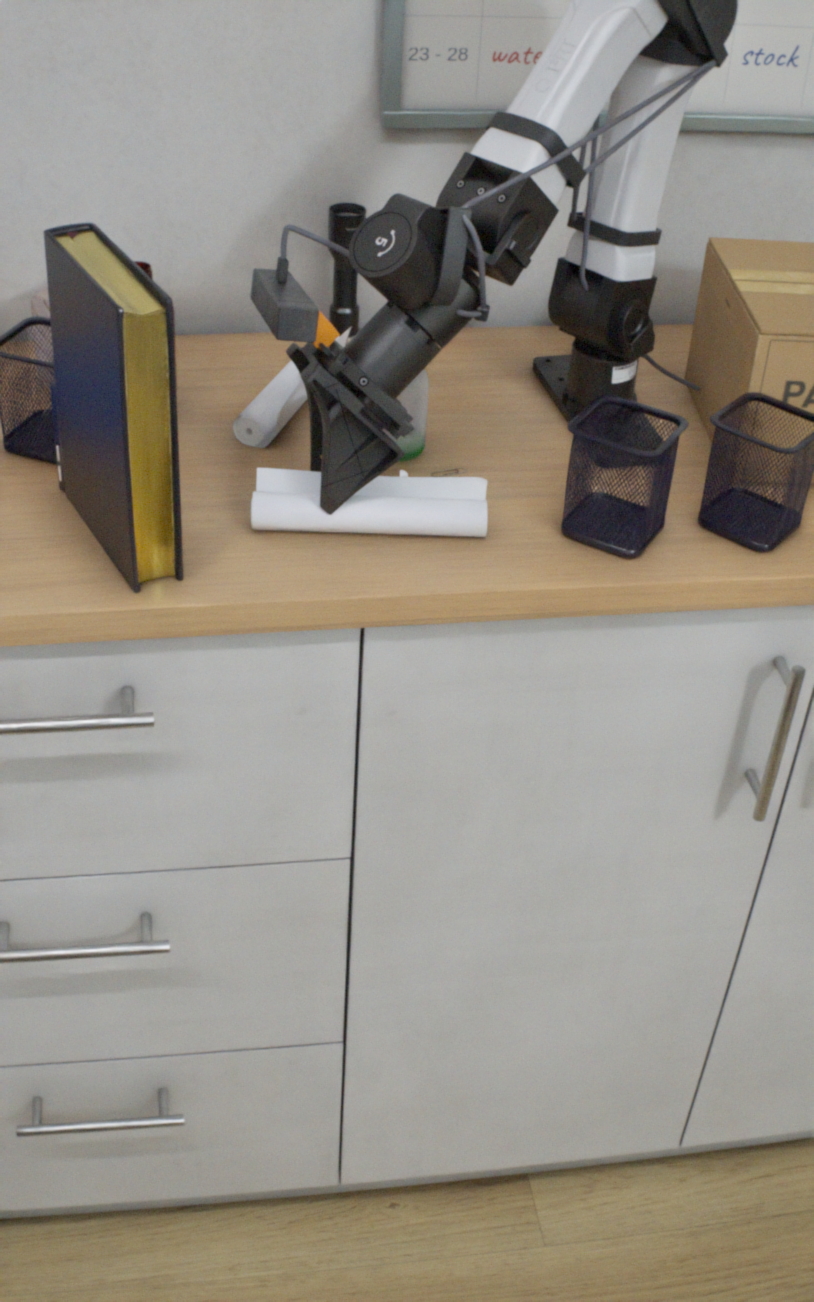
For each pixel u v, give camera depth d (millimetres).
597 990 1506
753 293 1273
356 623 1165
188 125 1385
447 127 1402
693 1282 1661
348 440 1169
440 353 1486
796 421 1269
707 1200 1749
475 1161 1669
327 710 1231
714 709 1291
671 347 1522
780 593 1206
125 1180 1602
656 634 1230
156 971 1397
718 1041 1593
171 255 1462
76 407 1148
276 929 1384
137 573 1132
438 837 1339
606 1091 1619
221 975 1413
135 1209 1709
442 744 1271
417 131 1419
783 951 1513
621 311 1288
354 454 1170
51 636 1133
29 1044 1439
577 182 1152
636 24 1126
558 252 1517
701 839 1390
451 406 1399
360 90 1387
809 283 1299
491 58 1376
